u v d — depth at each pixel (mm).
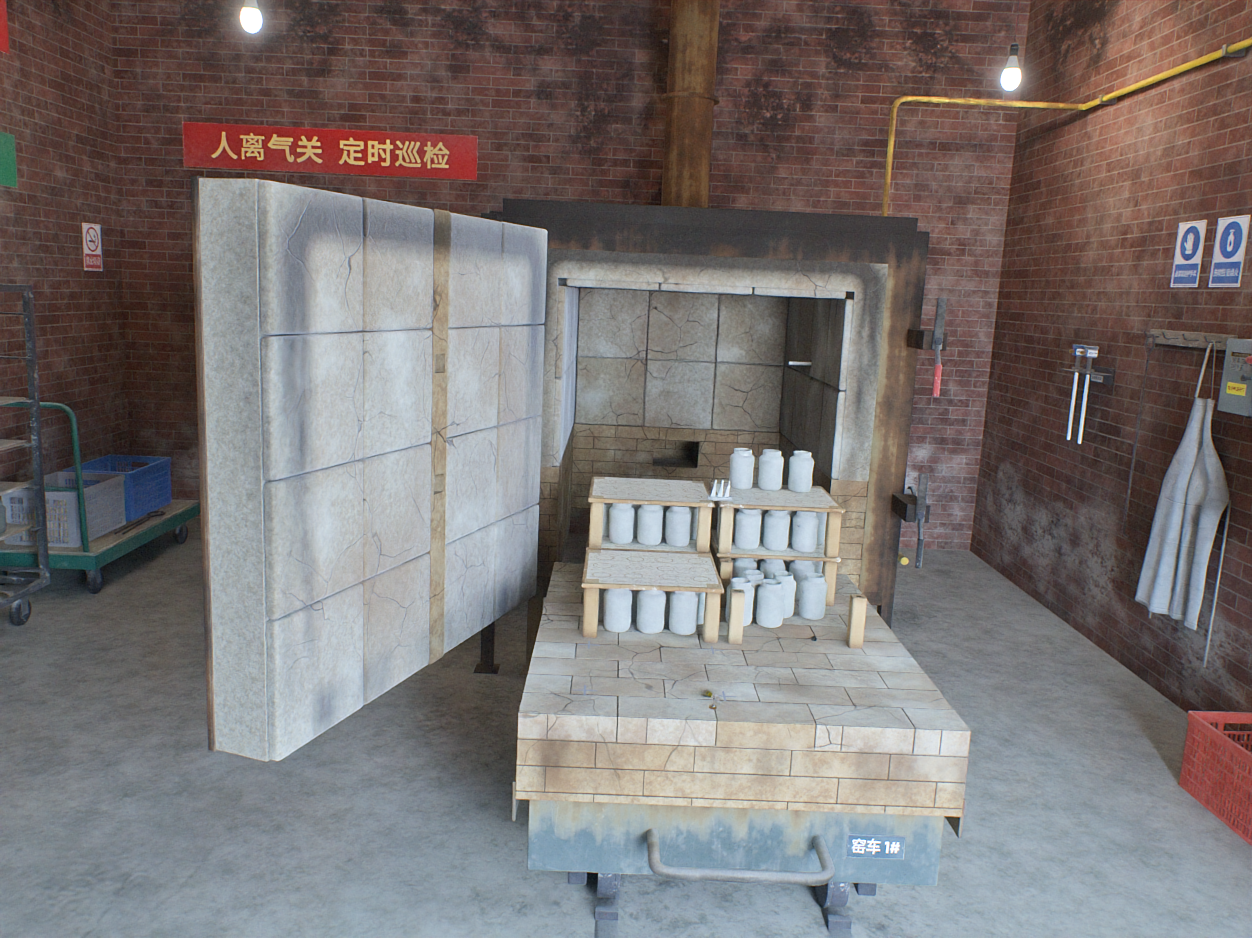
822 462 4134
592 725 2282
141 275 6140
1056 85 5471
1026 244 5782
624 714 2287
